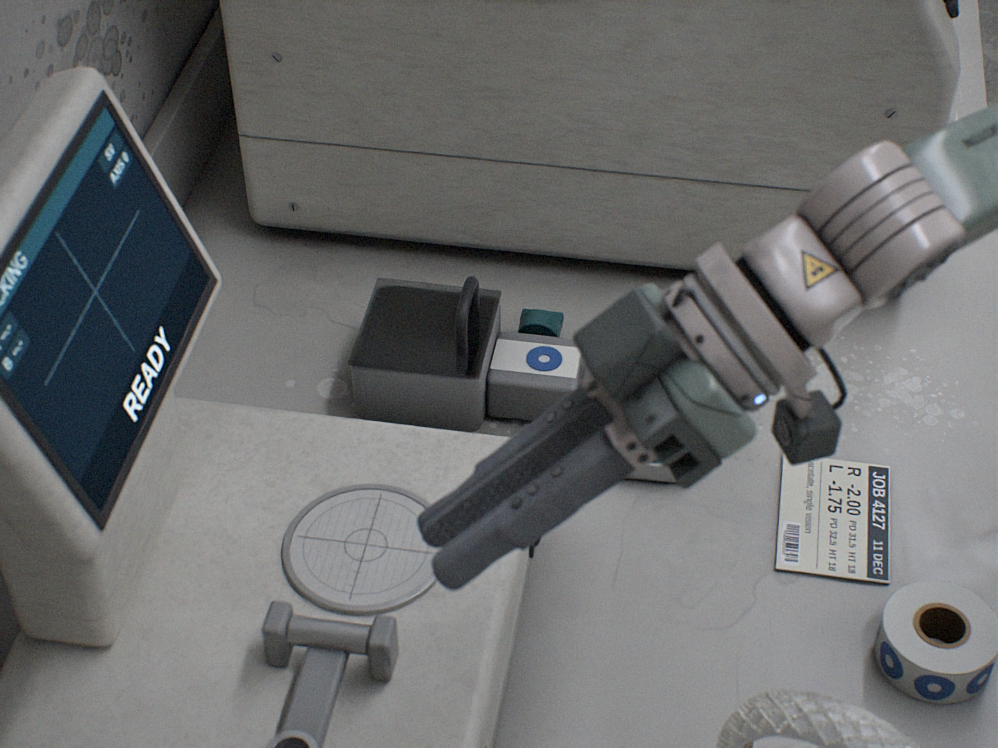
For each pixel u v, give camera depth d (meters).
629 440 0.666
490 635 0.864
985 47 3.084
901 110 1.058
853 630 0.965
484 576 0.893
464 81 1.100
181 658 0.853
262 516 0.926
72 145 0.765
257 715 0.827
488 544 0.685
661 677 0.941
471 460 0.957
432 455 0.960
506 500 0.713
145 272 0.811
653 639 0.961
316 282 1.201
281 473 0.950
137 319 0.798
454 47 1.083
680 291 0.658
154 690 0.839
